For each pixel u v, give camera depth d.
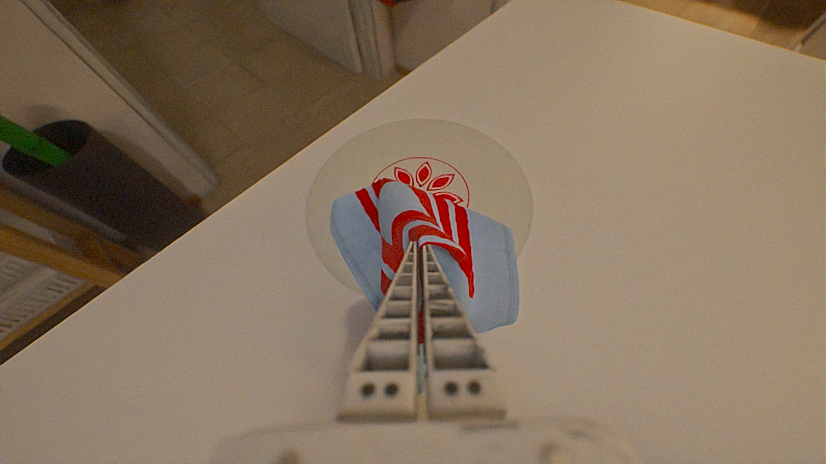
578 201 0.292
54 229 0.872
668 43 0.418
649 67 0.393
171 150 1.067
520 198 0.293
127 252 1.061
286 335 0.238
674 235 0.271
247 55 1.779
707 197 0.290
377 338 0.112
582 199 0.293
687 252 0.262
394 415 0.079
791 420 0.200
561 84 0.381
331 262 0.266
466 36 0.444
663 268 0.255
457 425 0.067
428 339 0.101
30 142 0.645
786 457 0.190
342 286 0.257
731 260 0.257
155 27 1.980
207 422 0.211
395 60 1.615
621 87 0.375
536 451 0.062
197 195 1.232
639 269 0.256
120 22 2.029
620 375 0.216
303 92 1.587
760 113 0.344
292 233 0.285
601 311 0.239
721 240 0.267
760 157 0.312
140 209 0.897
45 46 0.734
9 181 0.818
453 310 0.124
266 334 0.239
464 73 0.400
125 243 1.118
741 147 0.319
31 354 0.238
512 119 0.353
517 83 0.385
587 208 0.288
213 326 0.244
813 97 0.354
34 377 0.229
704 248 0.263
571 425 0.068
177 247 0.282
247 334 0.240
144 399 0.219
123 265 1.113
